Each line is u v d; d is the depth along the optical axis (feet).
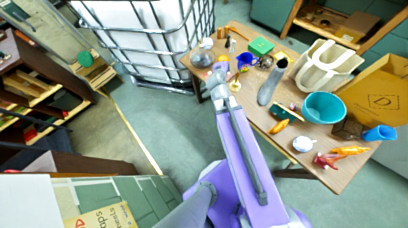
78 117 6.691
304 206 4.157
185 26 3.669
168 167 5.164
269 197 1.153
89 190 1.846
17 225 0.699
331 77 2.539
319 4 6.373
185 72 4.984
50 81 5.432
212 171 1.828
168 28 3.458
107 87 7.185
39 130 6.066
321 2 6.276
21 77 4.542
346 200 4.075
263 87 2.934
